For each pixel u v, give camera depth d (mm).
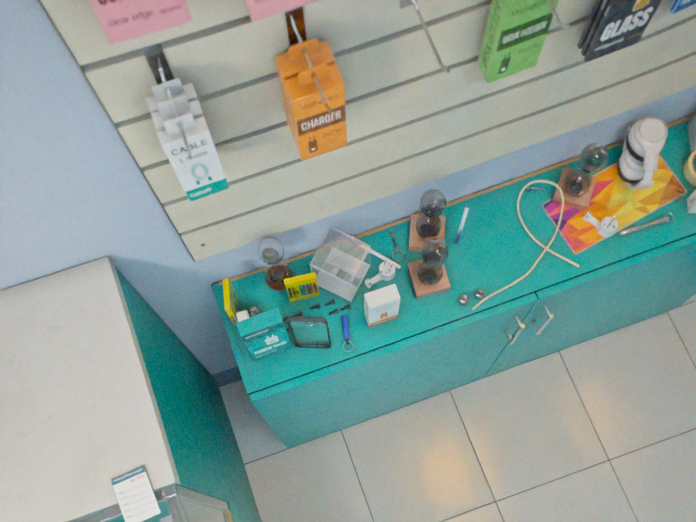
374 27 879
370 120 1059
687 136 1479
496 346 1683
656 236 1425
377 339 1381
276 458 2051
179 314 1510
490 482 2024
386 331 1385
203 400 1652
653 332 2130
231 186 1091
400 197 1363
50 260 1143
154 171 990
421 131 1139
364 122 1058
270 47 847
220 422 1801
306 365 1369
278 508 2015
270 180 1113
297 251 1422
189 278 1368
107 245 1158
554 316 1601
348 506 2013
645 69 1221
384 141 1126
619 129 1438
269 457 2052
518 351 1840
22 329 1151
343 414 1801
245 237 1257
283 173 1108
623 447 2044
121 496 1077
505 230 1434
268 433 2071
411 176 1266
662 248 1422
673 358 2108
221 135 967
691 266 1621
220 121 939
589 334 1976
